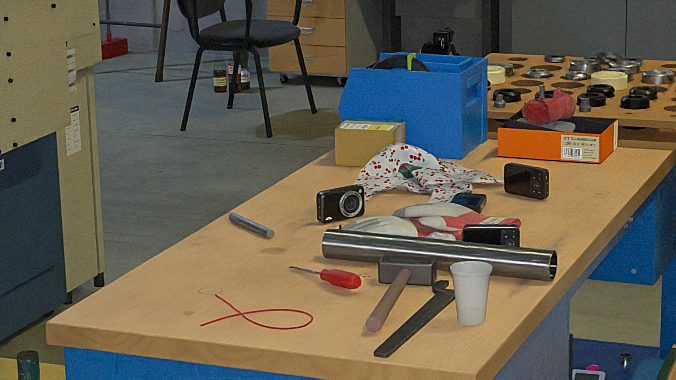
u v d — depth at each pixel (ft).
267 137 26.192
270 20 27.387
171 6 33.110
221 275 10.192
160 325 9.361
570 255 10.420
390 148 12.302
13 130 16.490
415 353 8.858
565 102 12.784
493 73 14.260
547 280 9.911
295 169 24.286
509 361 9.294
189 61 32.353
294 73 29.871
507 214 11.318
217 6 27.402
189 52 33.214
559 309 10.228
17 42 16.437
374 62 30.670
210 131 26.694
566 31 29.054
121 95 29.479
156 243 20.940
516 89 13.715
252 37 26.091
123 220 21.955
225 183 23.626
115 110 28.325
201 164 24.686
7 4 16.227
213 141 26.043
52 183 18.023
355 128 12.579
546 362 10.039
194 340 9.133
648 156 12.732
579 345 15.081
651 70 14.336
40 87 16.880
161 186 23.547
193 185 23.560
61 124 17.300
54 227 18.125
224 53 32.938
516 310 9.469
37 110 16.862
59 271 18.378
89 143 18.837
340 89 29.554
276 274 10.188
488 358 8.768
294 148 25.496
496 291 9.793
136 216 22.122
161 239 21.099
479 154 12.905
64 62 17.262
